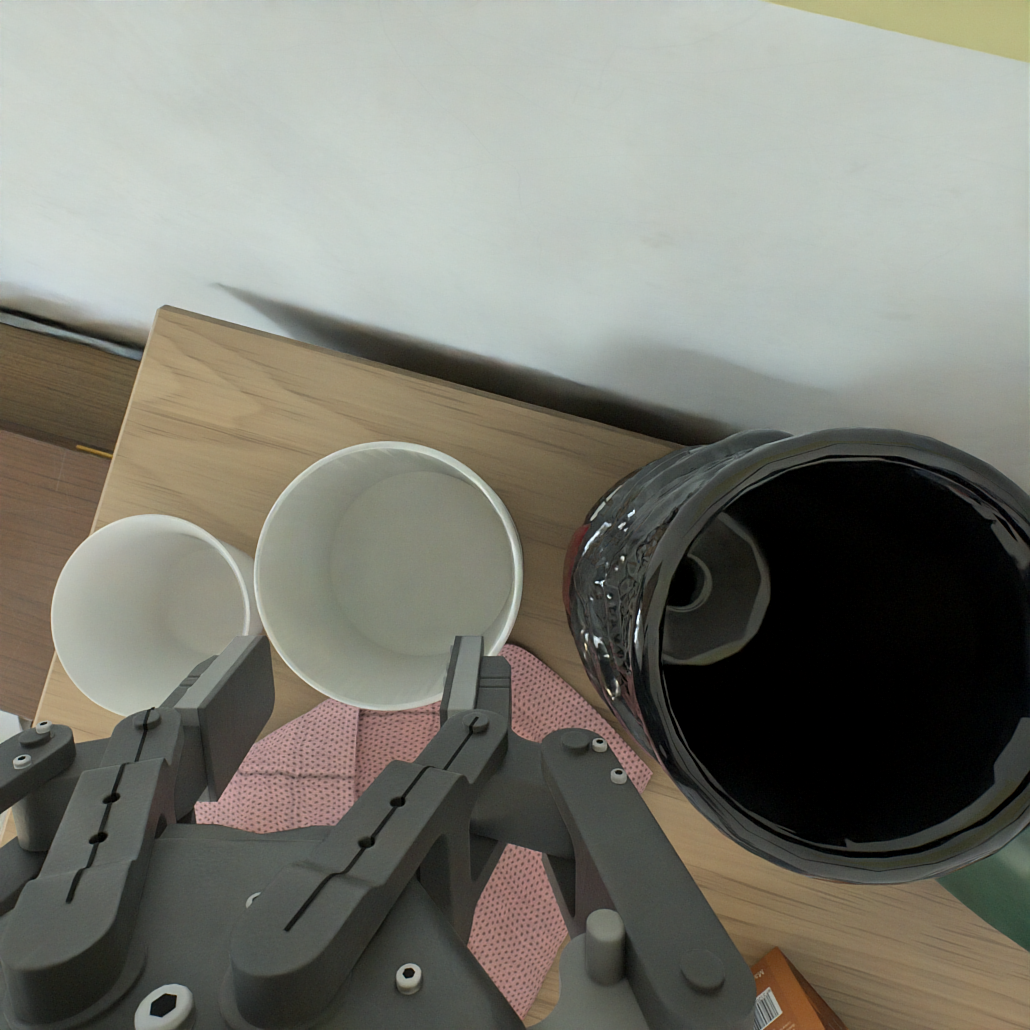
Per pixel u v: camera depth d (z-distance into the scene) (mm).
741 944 294
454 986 86
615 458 304
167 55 132
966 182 104
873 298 150
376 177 160
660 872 101
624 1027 88
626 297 191
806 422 271
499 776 131
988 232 115
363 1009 84
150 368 315
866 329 168
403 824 104
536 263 185
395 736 293
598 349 251
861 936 291
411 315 278
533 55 103
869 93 92
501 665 171
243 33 118
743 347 205
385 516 296
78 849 101
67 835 103
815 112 98
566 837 129
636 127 114
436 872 116
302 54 119
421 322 285
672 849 106
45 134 192
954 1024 288
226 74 133
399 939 93
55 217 282
